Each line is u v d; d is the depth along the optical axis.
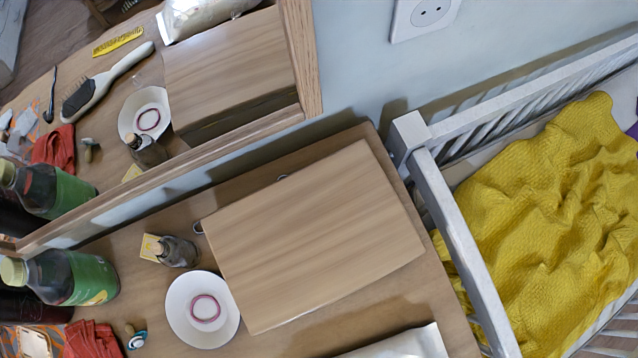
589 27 0.554
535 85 0.537
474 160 0.723
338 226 0.371
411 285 0.429
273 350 0.412
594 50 0.734
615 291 0.566
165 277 0.447
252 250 0.368
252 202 0.384
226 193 0.480
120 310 0.433
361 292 0.430
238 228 0.376
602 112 0.692
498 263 0.634
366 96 0.463
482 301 0.406
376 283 0.433
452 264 0.537
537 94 0.558
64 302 0.329
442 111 0.656
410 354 0.352
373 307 0.423
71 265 0.344
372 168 0.389
